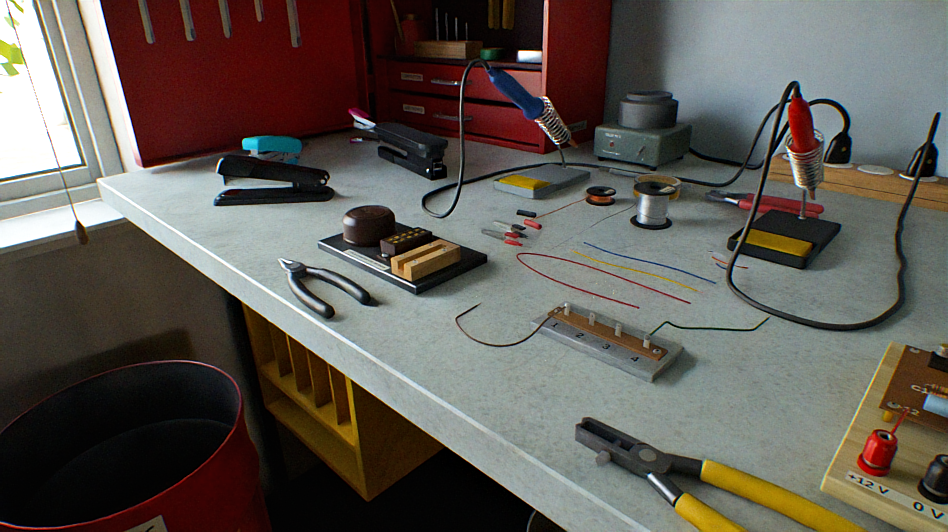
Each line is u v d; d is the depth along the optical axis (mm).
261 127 1103
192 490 766
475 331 461
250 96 1069
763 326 457
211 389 1007
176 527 759
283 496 1380
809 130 528
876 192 739
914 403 324
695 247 607
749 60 897
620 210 721
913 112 769
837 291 508
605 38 1022
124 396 1002
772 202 719
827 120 847
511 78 704
